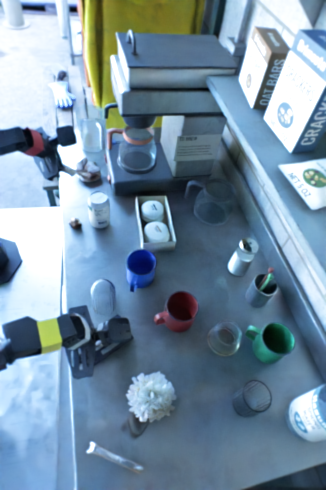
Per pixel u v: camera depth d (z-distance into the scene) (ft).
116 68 3.004
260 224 3.485
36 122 9.158
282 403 2.592
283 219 3.167
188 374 2.650
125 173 3.696
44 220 3.961
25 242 3.736
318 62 1.862
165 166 3.849
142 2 3.760
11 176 7.763
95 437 2.310
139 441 2.325
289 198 1.944
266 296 2.885
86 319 2.314
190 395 2.553
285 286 3.150
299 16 2.610
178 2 4.022
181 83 2.848
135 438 2.334
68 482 4.002
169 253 3.368
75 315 2.109
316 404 2.113
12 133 2.494
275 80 2.361
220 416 2.484
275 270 3.296
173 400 2.517
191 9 4.016
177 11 4.099
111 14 3.868
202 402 2.531
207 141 3.396
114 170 3.707
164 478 2.210
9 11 12.267
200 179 3.835
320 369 2.766
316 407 2.109
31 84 10.340
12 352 1.720
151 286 3.109
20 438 2.593
